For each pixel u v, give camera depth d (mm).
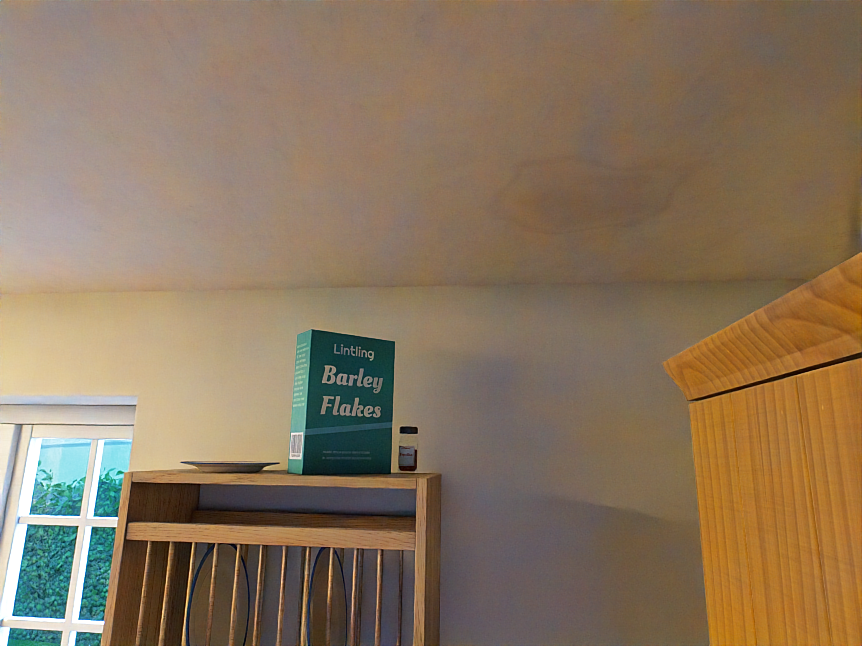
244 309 1346
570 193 832
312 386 1056
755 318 382
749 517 442
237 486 1251
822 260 1096
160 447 1292
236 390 1302
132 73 581
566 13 492
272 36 526
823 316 317
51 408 1606
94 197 871
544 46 533
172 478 1015
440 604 1148
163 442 1294
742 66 556
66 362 1369
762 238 990
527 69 565
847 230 950
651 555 1123
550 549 1147
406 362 1271
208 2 487
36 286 1362
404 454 1147
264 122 664
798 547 370
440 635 1134
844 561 321
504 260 1125
